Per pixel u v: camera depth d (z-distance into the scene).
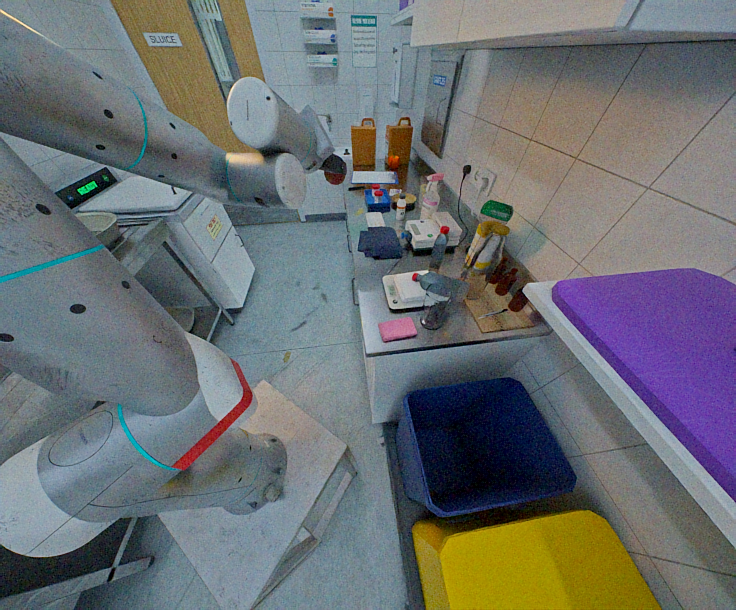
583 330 0.306
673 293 0.338
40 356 0.169
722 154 0.364
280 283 2.135
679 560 0.464
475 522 0.648
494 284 0.832
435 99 1.283
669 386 0.242
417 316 0.734
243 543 0.457
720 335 0.287
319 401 1.409
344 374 1.529
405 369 0.779
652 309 0.316
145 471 0.227
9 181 0.152
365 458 1.211
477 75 0.941
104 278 0.191
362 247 0.985
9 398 0.592
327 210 2.845
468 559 0.464
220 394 0.261
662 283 0.353
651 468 0.495
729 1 0.238
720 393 0.238
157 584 0.920
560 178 0.633
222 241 1.631
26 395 0.622
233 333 1.750
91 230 1.061
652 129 0.441
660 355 0.267
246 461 0.396
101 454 0.213
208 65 1.816
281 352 1.640
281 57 1.829
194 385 0.250
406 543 0.903
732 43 0.345
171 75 1.829
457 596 0.432
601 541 0.482
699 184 0.390
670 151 0.420
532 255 0.754
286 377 1.513
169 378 0.229
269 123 0.362
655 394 0.239
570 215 0.615
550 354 0.723
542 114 0.668
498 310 0.747
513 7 0.364
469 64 0.986
